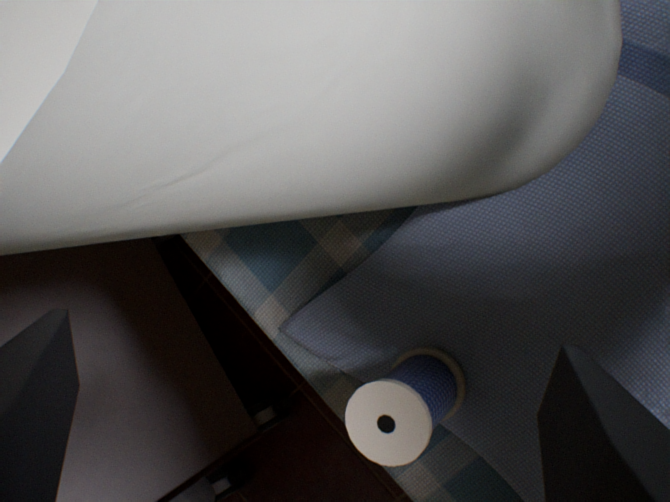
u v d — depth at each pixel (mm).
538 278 278
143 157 79
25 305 1035
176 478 1097
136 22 62
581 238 270
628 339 267
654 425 63
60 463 72
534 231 276
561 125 215
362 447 265
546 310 279
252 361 1389
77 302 1116
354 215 305
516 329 284
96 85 64
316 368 322
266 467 1413
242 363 1399
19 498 62
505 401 290
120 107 69
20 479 62
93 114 67
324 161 114
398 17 98
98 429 1029
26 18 61
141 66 66
